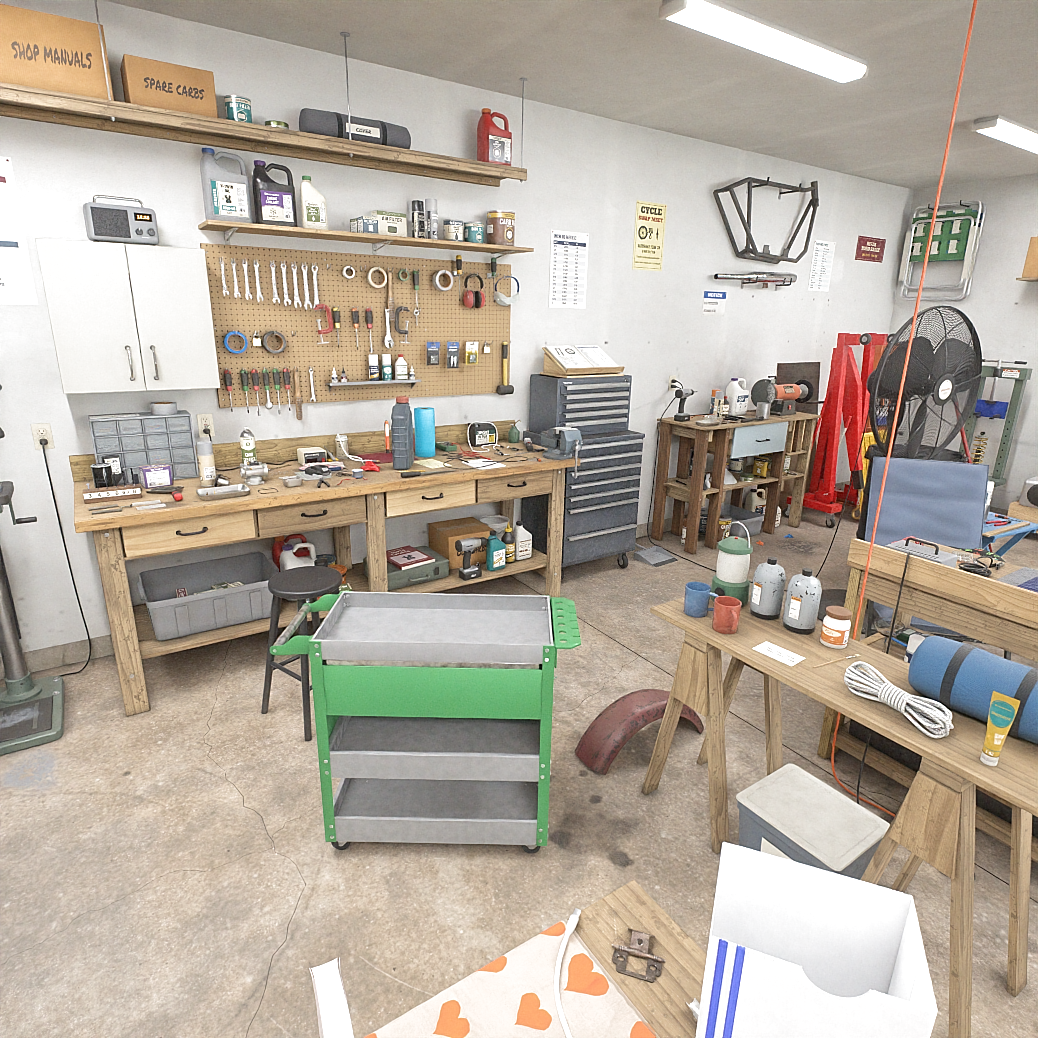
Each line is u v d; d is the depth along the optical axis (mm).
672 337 4817
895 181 5675
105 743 2605
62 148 2672
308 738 2641
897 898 575
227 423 3287
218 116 2936
